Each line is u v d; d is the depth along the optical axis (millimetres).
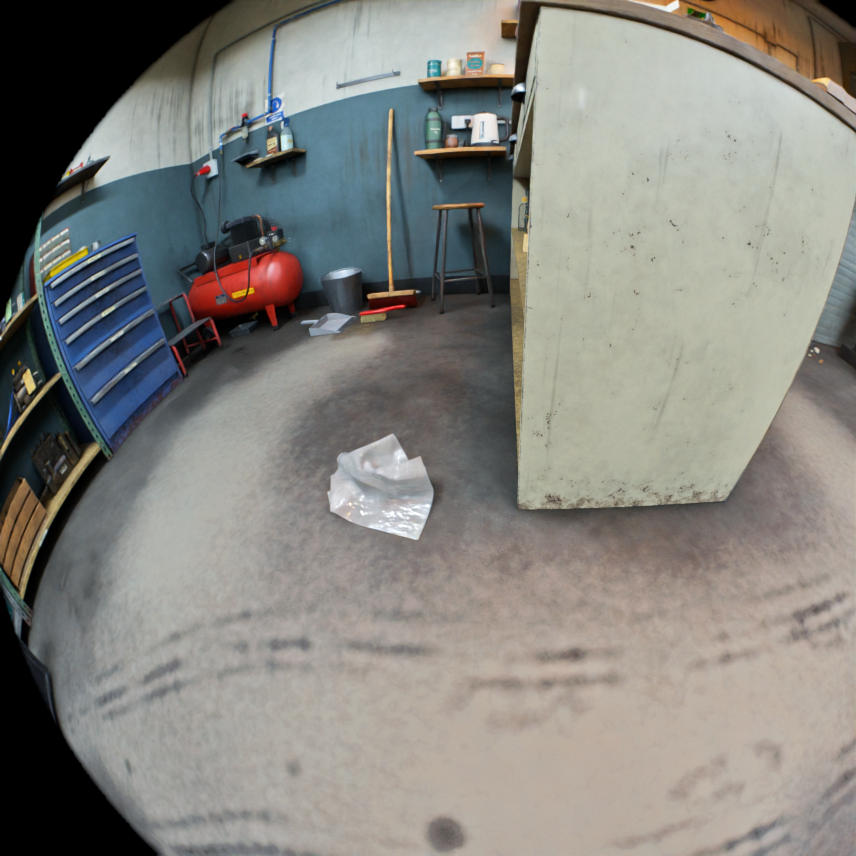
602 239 390
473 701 462
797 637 512
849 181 259
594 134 290
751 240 372
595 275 427
